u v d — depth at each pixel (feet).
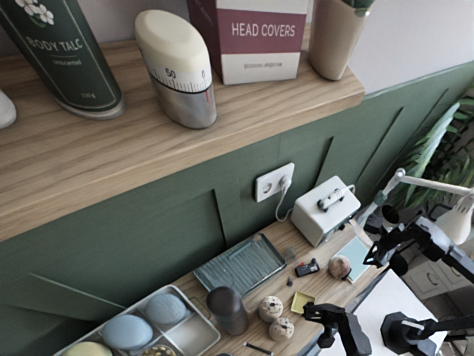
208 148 0.742
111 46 0.665
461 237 2.562
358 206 2.461
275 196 2.220
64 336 1.674
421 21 1.577
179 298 1.950
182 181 1.265
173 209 1.426
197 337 1.942
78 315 1.559
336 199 2.245
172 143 0.676
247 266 2.231
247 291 2.182
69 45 0.469
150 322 1.835
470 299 6.616
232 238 2.252
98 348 1.535
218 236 2.082
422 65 2.100
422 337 2.344
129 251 1.451
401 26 1.484
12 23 0.417
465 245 4.371
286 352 2.214
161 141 0.665
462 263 1.528
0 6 0.394
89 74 0.526
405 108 2.592
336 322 1.681
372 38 1.399
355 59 1.450
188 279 2.016
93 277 1.411
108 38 0.665
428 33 1.751
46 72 0.498
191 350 1.905
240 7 0.627
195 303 1.998
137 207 1.197
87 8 0.593
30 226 0.557
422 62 2.055
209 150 0.751
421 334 2.330
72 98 0.552
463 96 3.897
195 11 0.675
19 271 1.021
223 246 2.312
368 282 2.765
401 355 2.825
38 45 0.451
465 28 2.074
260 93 0.839
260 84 0.848
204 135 0.720
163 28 0.521
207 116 0.693
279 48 0.782
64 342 1.732
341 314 1.543
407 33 1.583
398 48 1.654
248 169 1.574
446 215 2.546
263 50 0.759
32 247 0.978
